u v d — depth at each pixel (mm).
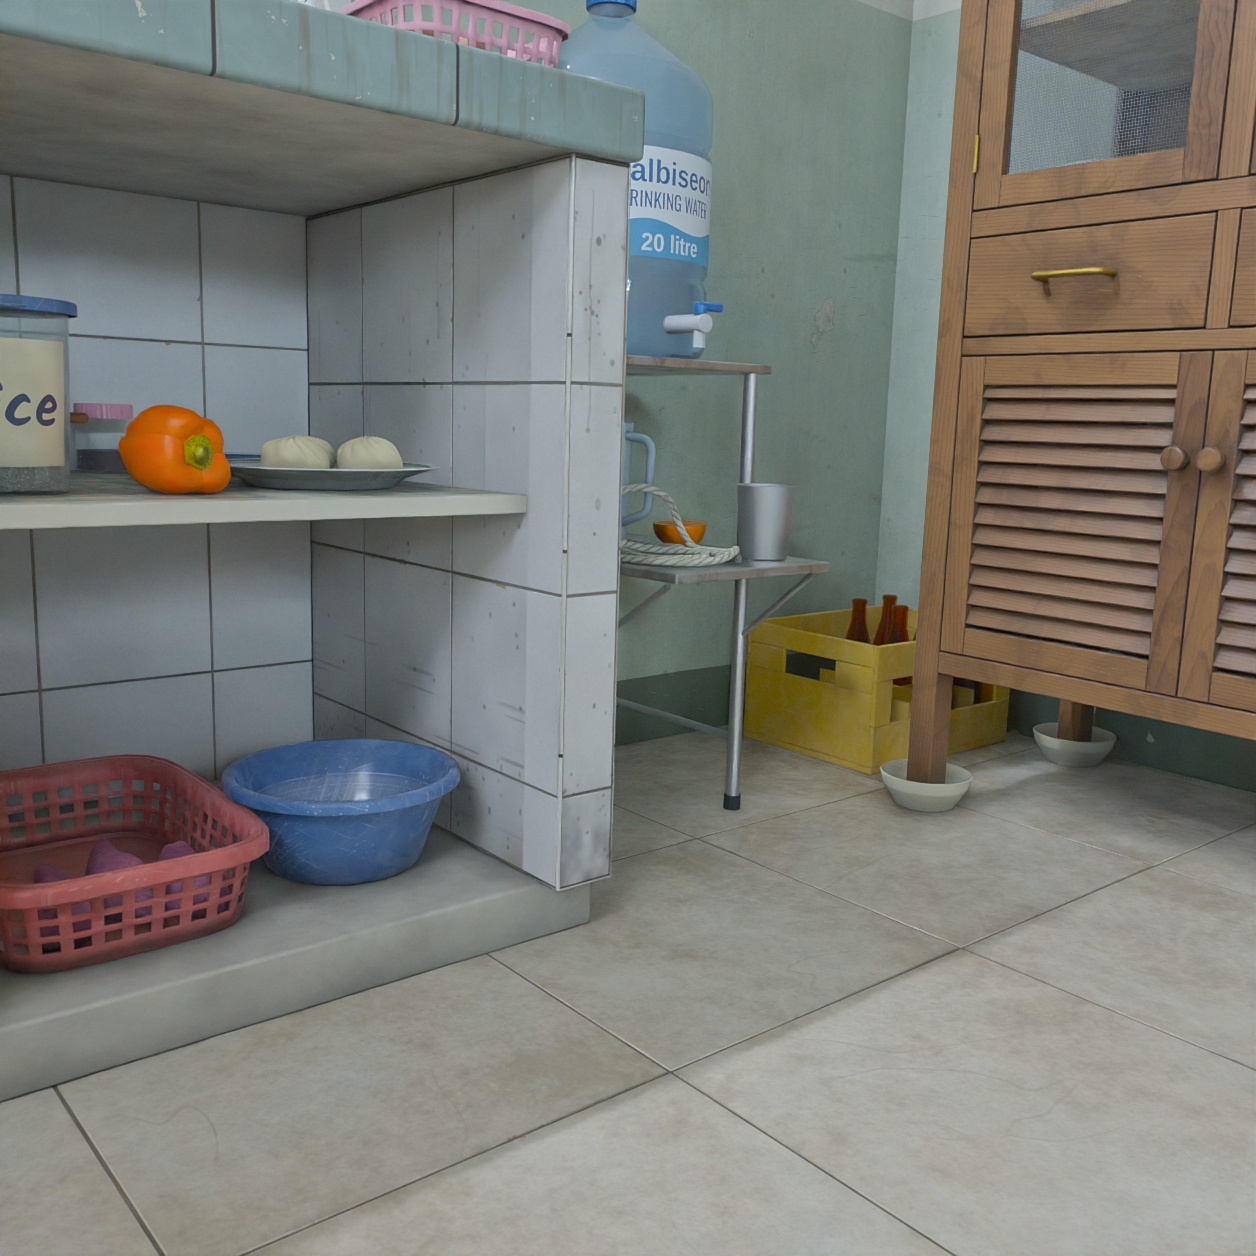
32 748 1390
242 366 1479
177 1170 845
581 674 1180
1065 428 1491
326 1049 1010
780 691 1977
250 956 1042
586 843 1216
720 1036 1051
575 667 1174
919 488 2240
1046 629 1530
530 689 1207
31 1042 926
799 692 1945
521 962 1182
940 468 1624
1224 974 1202
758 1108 942
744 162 1961
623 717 1972
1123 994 1152
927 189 2171
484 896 1187
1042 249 1483
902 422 2257
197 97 935
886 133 2166
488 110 1001
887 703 1847
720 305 1452
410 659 1390
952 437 1606
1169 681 1407
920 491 2239
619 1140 895
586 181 1098
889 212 2203
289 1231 786
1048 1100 966
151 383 1414
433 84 966
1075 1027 1085
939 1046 1045
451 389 1274
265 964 1042
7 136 1095
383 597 1427
